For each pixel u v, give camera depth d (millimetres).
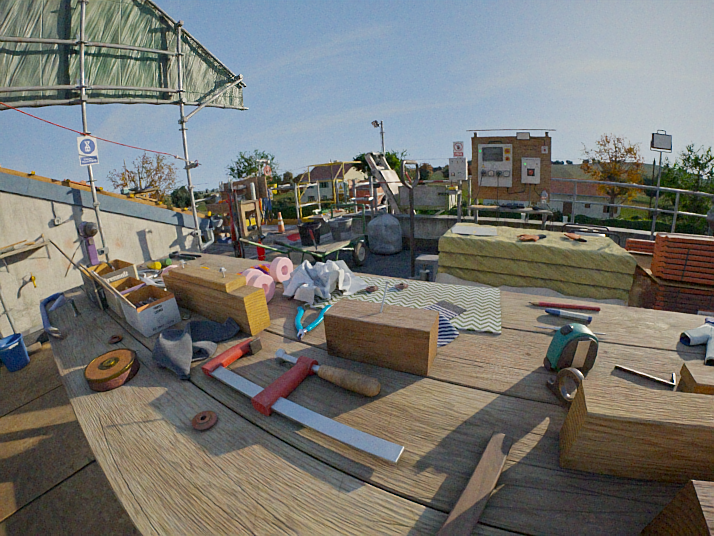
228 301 523
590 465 194
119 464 234
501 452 233
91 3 1725
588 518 156
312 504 216
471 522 174
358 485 234
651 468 160
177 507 200
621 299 1245
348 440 273
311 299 626
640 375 292
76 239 2260
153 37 2459
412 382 373
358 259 3536
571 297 1390
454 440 273
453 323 505
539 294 1483
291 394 365
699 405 149
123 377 371
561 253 1379
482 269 1643
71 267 2239
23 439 939
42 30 1440
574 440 198
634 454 168
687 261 993
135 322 535
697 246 943
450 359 413
